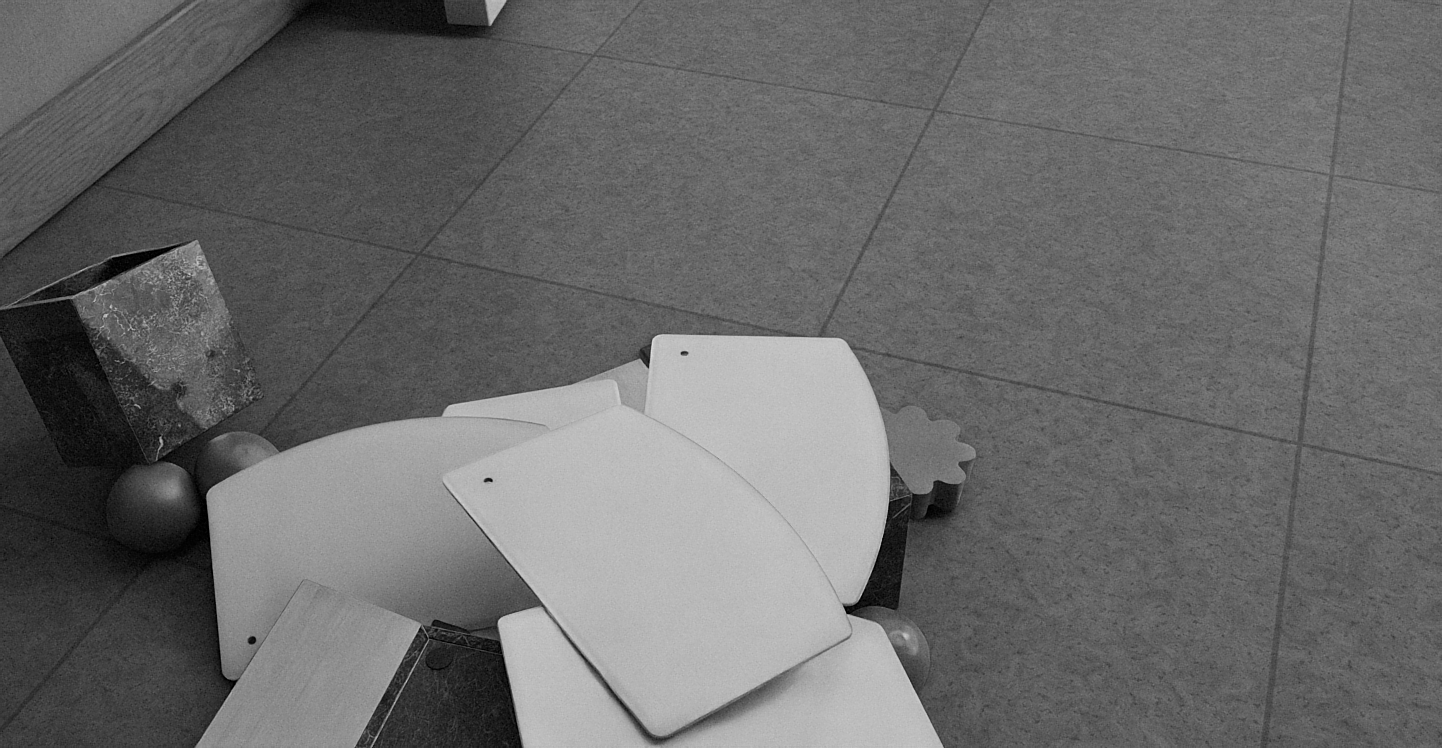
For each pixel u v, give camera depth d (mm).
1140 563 789
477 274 1007
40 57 1048
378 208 1072
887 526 722
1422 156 1074
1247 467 840
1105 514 817
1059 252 1002
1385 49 1194
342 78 1220
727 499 701
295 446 883
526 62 1229
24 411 916
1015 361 917
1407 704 715
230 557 771
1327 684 725
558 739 579
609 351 939
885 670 670
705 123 1145
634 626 633
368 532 780
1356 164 1069
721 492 705
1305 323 935
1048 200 1049
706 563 666
